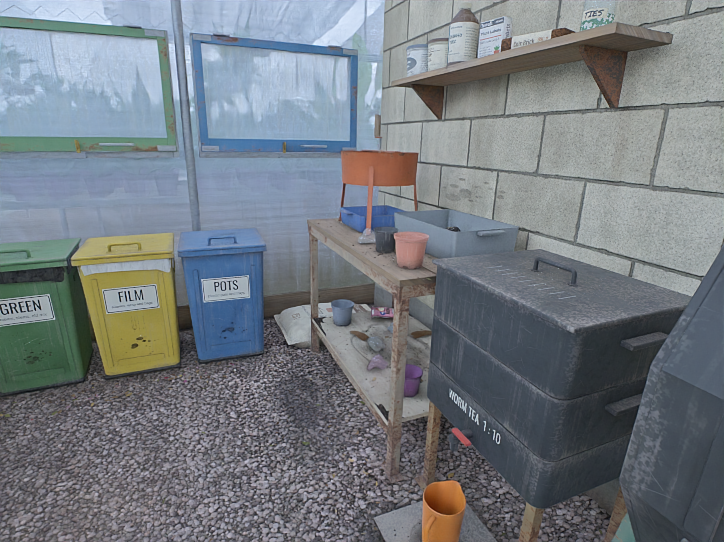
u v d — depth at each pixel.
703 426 0.361
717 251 0.942
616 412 0.833
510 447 0.936
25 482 1.343
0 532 1.165
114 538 1.163
